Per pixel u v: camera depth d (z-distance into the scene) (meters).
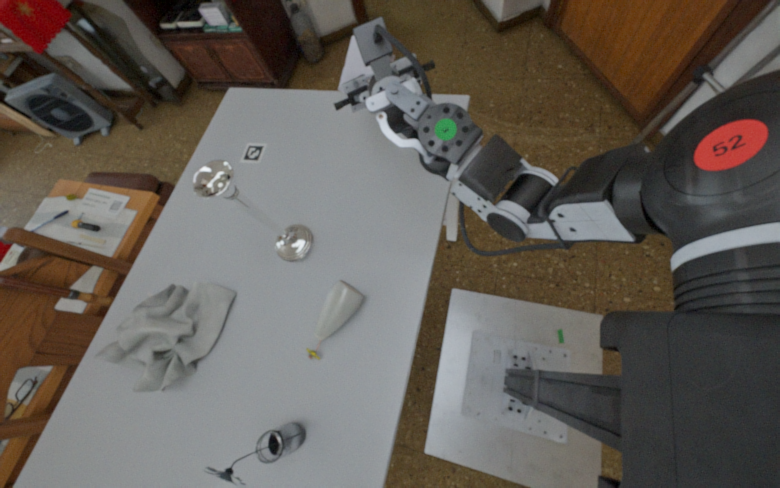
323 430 0.514
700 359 0.140
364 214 0.650
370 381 0.527
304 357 0.565
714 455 0.125
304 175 0.720
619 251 1.284
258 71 1.905
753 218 0.147
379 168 0.685
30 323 0.690
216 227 0.717
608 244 1.303
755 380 0.114
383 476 0.474
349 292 0.528
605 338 0.231
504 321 0.833
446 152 0.355
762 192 0.146
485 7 1.889
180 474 0.534
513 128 1.603
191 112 2.181
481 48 1.850
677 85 1.221
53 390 0.798
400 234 0.616
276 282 0.633
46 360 0.738
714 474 0.124
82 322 0.798
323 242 0.645
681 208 0.176
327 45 2.149
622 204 0.236
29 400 0.773
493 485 1.088
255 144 0.789
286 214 0.690
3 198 2.255
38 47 1.599
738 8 0.964
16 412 0.768
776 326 0.111
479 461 0.733
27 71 2.307
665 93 1.289
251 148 0.787
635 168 0.229
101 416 0.603
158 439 0.564
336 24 2.058
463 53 1.865
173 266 0.701
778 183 0.141
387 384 0.520
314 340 0.573
